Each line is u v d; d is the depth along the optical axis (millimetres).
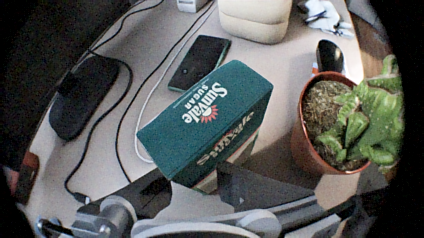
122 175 288
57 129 338
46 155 330
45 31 220
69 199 277
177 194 264
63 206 270
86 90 370
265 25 315
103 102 364
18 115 218
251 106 115
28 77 221
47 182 298
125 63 386
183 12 464
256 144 281
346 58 327
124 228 62
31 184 296
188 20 441
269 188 93
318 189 230
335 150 145
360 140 117
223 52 359
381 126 85
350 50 336
